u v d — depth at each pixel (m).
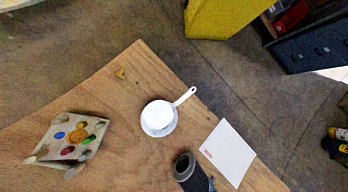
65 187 0.480
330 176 2.264
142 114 0.521
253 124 1.868
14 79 1.043
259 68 1.958
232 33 1.566
